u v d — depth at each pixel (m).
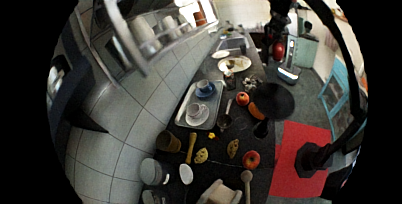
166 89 0.528
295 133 0.338
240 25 1.197
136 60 0.107
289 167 0.247
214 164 0.314
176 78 0.606
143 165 0.252
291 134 0.348
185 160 0.336
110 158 0.182
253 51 0.794
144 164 0.254
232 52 0.895
